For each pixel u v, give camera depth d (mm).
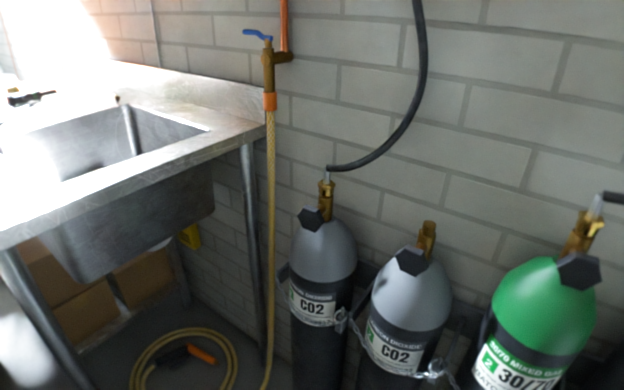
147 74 932
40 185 728
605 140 395
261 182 834
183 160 576
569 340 373
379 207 652
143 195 596
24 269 415
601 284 458
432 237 496
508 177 489
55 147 737
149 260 1158
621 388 365
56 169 751
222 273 1159
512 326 415
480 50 446
